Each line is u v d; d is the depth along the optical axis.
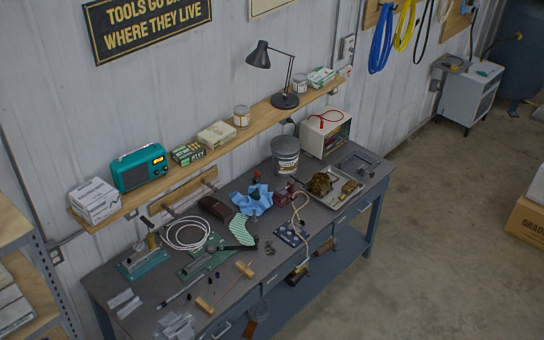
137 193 2.336
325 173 3.037
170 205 2.811
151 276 2.561
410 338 3.359
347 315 3.479
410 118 4.844
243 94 2.834
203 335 2.264
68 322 1.895
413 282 3.702
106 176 2.370
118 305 2.428
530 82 5.059
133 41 2.099
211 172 2.907
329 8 3.051
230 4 2.436
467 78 4.729
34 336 1.801
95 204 2.136
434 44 4.474
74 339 1.967
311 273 3.517
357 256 3.659
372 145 4.514
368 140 4.392
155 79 2.287
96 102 2.133
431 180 4.552
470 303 3.577
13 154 1.942
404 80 4.369
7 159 1.948
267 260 2.655
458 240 4.020
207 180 2.915
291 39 2.921
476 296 3.623
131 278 2.528
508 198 4.399
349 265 3.805
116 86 2.170
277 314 3.265
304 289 3.415
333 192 3.057
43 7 1.780
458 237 4.044
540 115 5.376
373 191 3.169
